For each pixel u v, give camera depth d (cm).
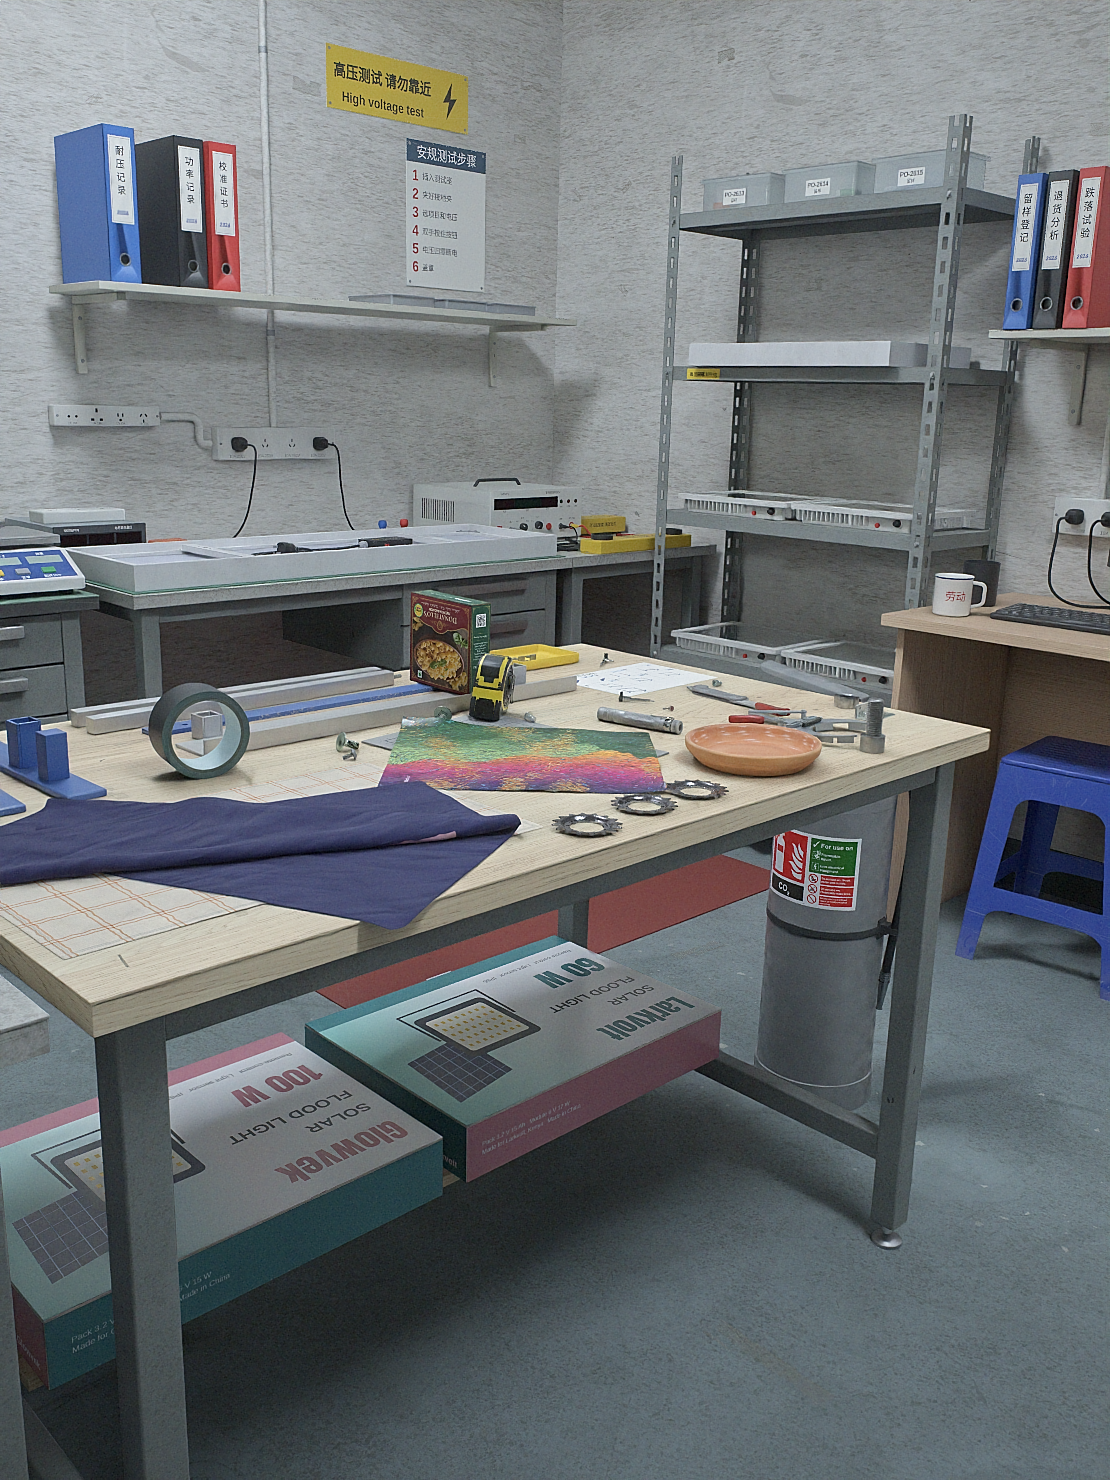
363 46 360.9
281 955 101.1
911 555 306.3
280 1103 175.2
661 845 130.7
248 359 355.7
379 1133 168.7
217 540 319.3
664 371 351.5
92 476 332.3
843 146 343.3
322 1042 194.6
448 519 388.7
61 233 310.2
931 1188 207.0
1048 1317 178.2
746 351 327.7
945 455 335.9
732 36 362.6
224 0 331.5
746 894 327.5
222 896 109.7
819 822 216.1
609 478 422.0
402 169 377.2
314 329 367.8
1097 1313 179.2
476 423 414.2
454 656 183.5
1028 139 305.5
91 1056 241.1
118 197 293.7
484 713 169.6
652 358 401.3
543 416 433.0
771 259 364.7
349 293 373.2
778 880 224.3
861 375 308.9
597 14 396.0
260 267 352.7
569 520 394.5
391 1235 192.0
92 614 339.5
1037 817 312.7
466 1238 191.8
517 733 164.3
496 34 390.3
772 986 228.7
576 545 366.2
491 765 149.8
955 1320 177.2
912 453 342.6
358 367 380.2
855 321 348.7
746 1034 255.8
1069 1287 184.4
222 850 116.4
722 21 364.2
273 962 100.7
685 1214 198.7
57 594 266.5
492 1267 185.5
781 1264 187.8
